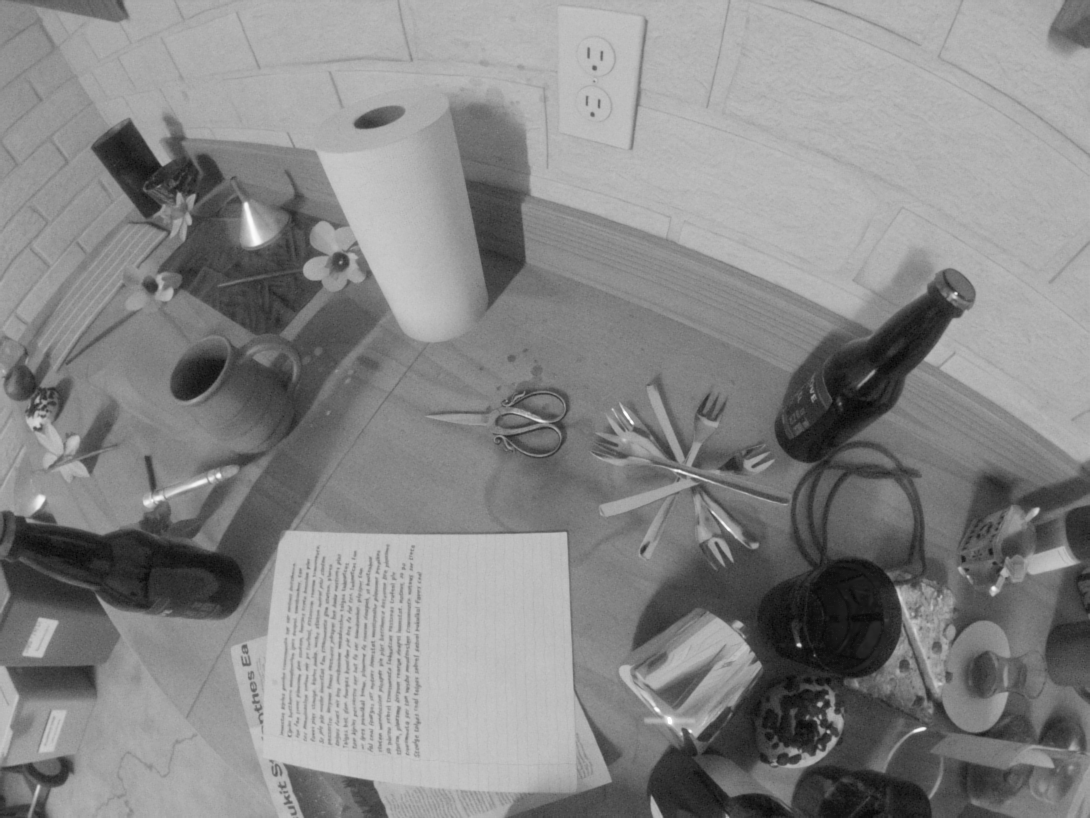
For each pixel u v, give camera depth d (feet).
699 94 0.845
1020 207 0.597
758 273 1.215
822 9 0.553
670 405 1.348
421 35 0.977
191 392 1.082
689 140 0.969
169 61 1.372
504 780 0.870
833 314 1.154
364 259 1.606
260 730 0.892
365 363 1.431
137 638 0.969
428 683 0.982
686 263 1.254
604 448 1.272
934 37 0.468
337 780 0.850
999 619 0.974
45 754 2.051
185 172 1.821
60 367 1.490
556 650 1.026
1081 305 0.626
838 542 1.137
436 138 0.864
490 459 1.271
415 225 1.013
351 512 1.195
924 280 0.905
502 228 1.517
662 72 0.838
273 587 1.083
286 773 0.843
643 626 1.057
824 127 0.758
